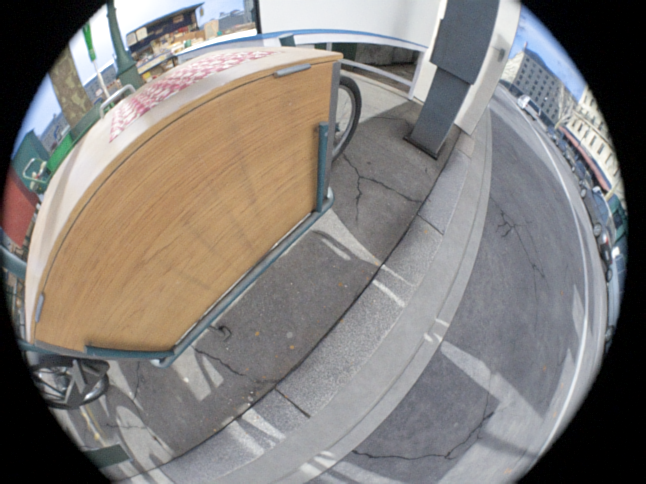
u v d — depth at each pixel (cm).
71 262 9.0
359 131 120.7
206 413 47.5
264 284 73.5
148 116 13.1
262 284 73.5
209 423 45.3
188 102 13.3
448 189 99.3
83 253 10.5
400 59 252.2
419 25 66.4
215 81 15.5
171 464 26.3
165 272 24.5
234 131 20.5
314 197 51.4
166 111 12.7
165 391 48.8
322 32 47.4
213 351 60.4
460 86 64.3
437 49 53.8
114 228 13.7
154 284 23.5
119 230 14.4
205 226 27.0
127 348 22.3
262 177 30.6
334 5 36.2
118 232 14.4
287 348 62.9
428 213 90.3
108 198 11.5
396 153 111.1
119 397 38.9
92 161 10.9
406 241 82.8
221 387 54.0
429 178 102.3
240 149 23.2
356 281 74.5
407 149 114.2
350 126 90.3
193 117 14.9
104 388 35.3
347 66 195.0
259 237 42.3
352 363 60.5
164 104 14.1
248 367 58.8
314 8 34.8
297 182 40.1
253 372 58.0
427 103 89.2
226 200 27.4
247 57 21.6
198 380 54.1
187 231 24.4
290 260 78.2
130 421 33.3
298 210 49.0
